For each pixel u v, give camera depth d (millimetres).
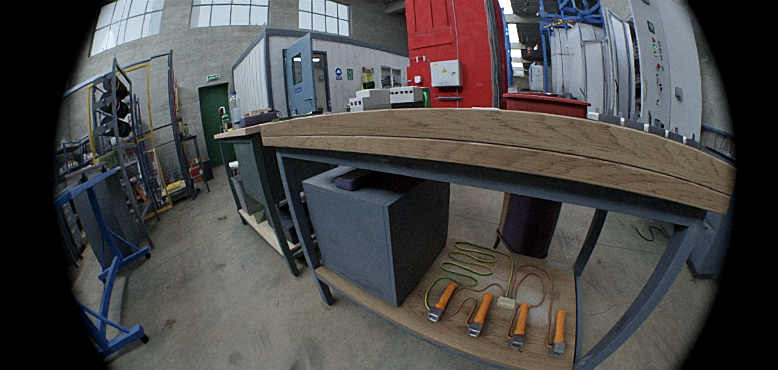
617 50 1120
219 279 938
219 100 3898
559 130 174
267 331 684
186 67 2728
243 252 1222
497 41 1797
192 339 496
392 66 5279
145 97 2032
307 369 545
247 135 783
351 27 6627
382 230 500
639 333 302
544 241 776
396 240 518
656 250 642
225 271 1015
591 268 808
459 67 2087
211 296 796
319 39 3312
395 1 7386
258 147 796
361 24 6924
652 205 128
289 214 1131
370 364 591
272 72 2777
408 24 2279
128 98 1024
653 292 123
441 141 262
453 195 1937
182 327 529
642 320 131
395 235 510
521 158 210
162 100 2445
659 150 97
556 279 577
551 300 497
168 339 415
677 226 106
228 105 4145
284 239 967
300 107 2934
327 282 734
